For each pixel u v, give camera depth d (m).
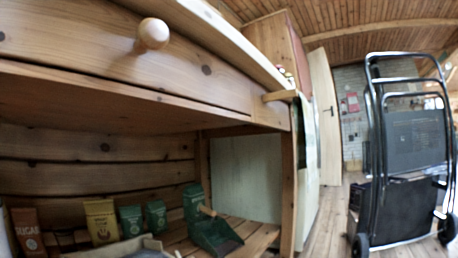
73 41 0.103
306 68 1.761
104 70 0.134
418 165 0.389
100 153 0.569
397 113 0.465
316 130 0.705
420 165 0.383
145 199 0.710
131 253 0.390
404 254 0.326
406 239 0.399
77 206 0.439
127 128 0.422
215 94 0.278
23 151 0.287
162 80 0.194
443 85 0.318
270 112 0.484
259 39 1.542
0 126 0.203
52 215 0.337
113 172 0.605
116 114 0.244
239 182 0.884
